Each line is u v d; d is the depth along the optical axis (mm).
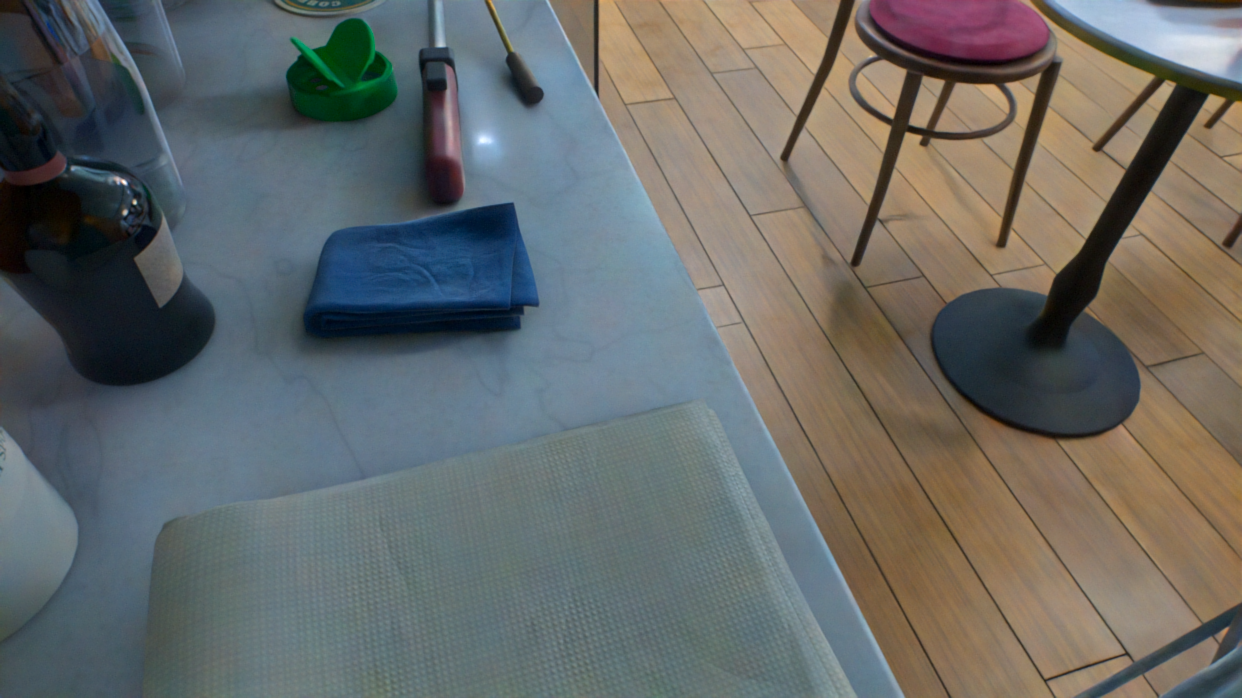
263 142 479
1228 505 1405
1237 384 1603
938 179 2047
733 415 350
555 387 358
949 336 1637
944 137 1621
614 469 291
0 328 370
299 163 466
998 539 1343
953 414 1523
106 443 329
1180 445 1491
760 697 237
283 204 440
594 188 459
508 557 266
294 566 254
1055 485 1421
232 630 236
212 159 466
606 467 291
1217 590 1293
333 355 366
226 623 237
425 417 344
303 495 290
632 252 422
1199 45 965
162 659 233
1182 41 971
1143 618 1256
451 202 444
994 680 1182
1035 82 2408
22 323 373
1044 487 1417
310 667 236
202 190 446
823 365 1597
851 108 2269
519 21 597
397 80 533
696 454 296
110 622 279
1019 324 1617
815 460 1440
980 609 1257
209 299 388
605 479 287
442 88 465
